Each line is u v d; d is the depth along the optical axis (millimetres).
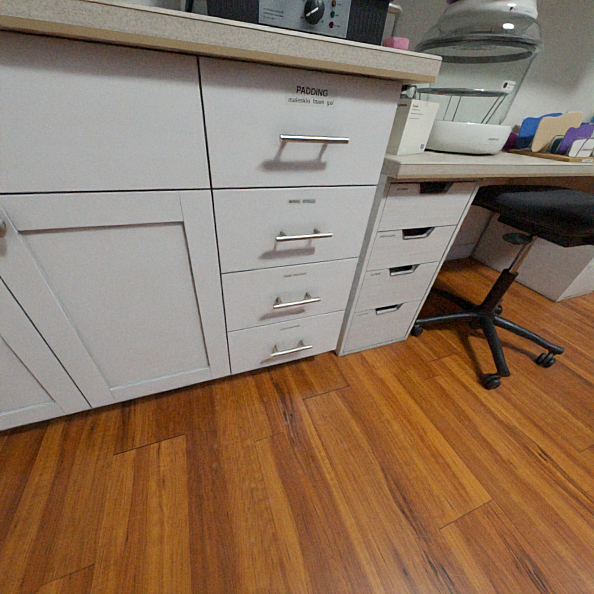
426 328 1247
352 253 705
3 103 346
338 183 573
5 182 391
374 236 755
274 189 533
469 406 921
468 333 1237
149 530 605
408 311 1046
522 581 576
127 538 592
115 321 593
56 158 395
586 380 1050
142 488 669
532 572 589
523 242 789
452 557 601
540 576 585
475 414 897
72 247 477
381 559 591
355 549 601
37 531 592
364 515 653
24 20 299
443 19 739
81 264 499
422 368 1047
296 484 698
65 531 595
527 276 1609
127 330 617
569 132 836
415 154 734
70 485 665
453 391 968
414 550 606
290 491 684
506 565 596
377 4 463
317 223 614
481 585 567
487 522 657
